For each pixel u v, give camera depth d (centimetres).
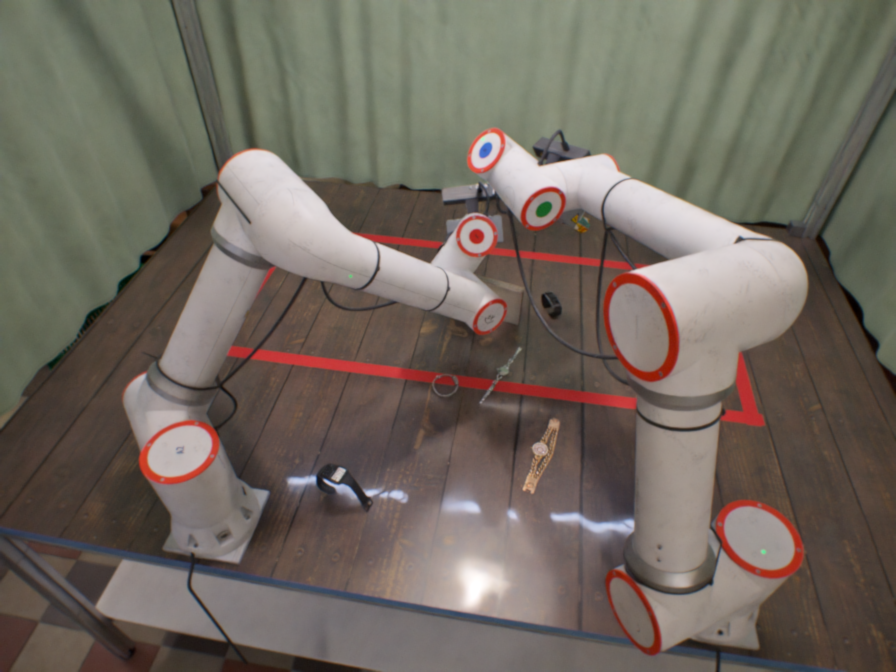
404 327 140.3
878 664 87.3
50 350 129.2
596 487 109.4
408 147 178.4
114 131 140.4
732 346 57.3
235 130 184.1
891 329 135.3
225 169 85.0
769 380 130.0
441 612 94.3
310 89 170.8
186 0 152.5
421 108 168.7
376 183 188.2
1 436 114.8
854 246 150.9
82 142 130.2
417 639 147.0
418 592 94.6
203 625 148.2
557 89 158.2
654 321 56.1
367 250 82.5
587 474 111.4
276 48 164.1
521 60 155.0
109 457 111.9
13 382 120.4
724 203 175.0
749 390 127.6
